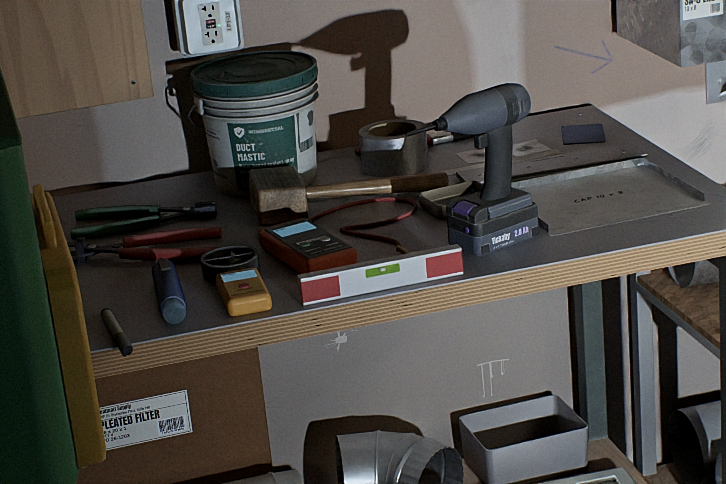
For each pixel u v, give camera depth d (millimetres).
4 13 2615
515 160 2686
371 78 2832
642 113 2992
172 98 2748
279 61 2669
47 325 1392
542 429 3102
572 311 3087
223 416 2808
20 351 1379
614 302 3106
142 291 2301
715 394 3235
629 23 2834
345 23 2787
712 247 2325
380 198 2559
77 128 2722
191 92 2753
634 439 3218
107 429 2754
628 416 3197
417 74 2852
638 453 3192
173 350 2156
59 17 2640
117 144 2749
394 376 3031
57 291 1445
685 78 2993
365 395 3028
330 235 2345
